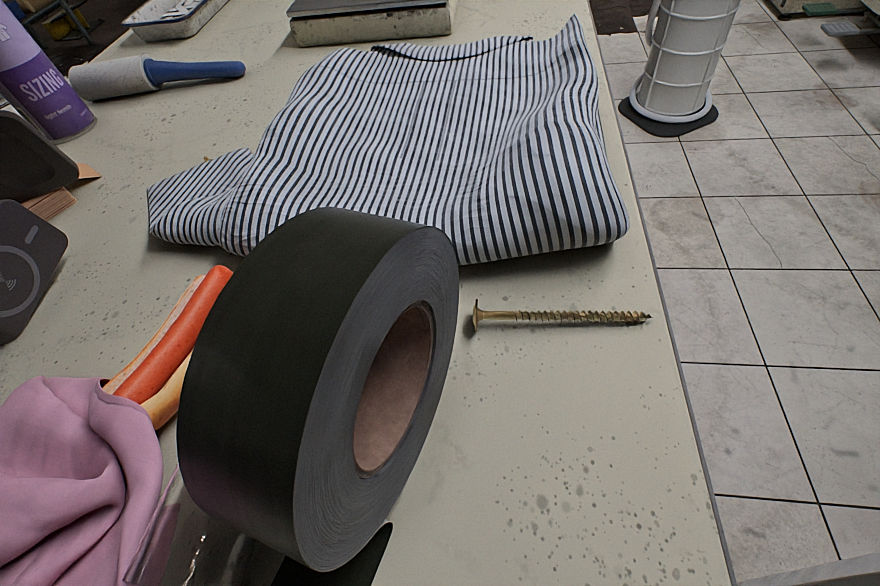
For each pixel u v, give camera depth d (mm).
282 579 232
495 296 327
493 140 405
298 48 644
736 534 956
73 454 276
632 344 290
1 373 340
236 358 147
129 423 255
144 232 425
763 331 1236
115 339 347
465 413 275
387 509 229
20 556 244
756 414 1103
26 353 349
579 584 216
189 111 565
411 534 238
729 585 209
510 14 627
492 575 222
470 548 230
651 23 1635
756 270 1362
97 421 256
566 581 217
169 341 295
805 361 1170
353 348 155
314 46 642
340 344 145
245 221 347
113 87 592
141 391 274
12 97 507
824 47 2076
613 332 297
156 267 392
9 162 413
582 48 436
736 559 930
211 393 148
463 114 450
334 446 157
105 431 255
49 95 520
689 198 1582
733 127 1796
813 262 1355
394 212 349
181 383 283
